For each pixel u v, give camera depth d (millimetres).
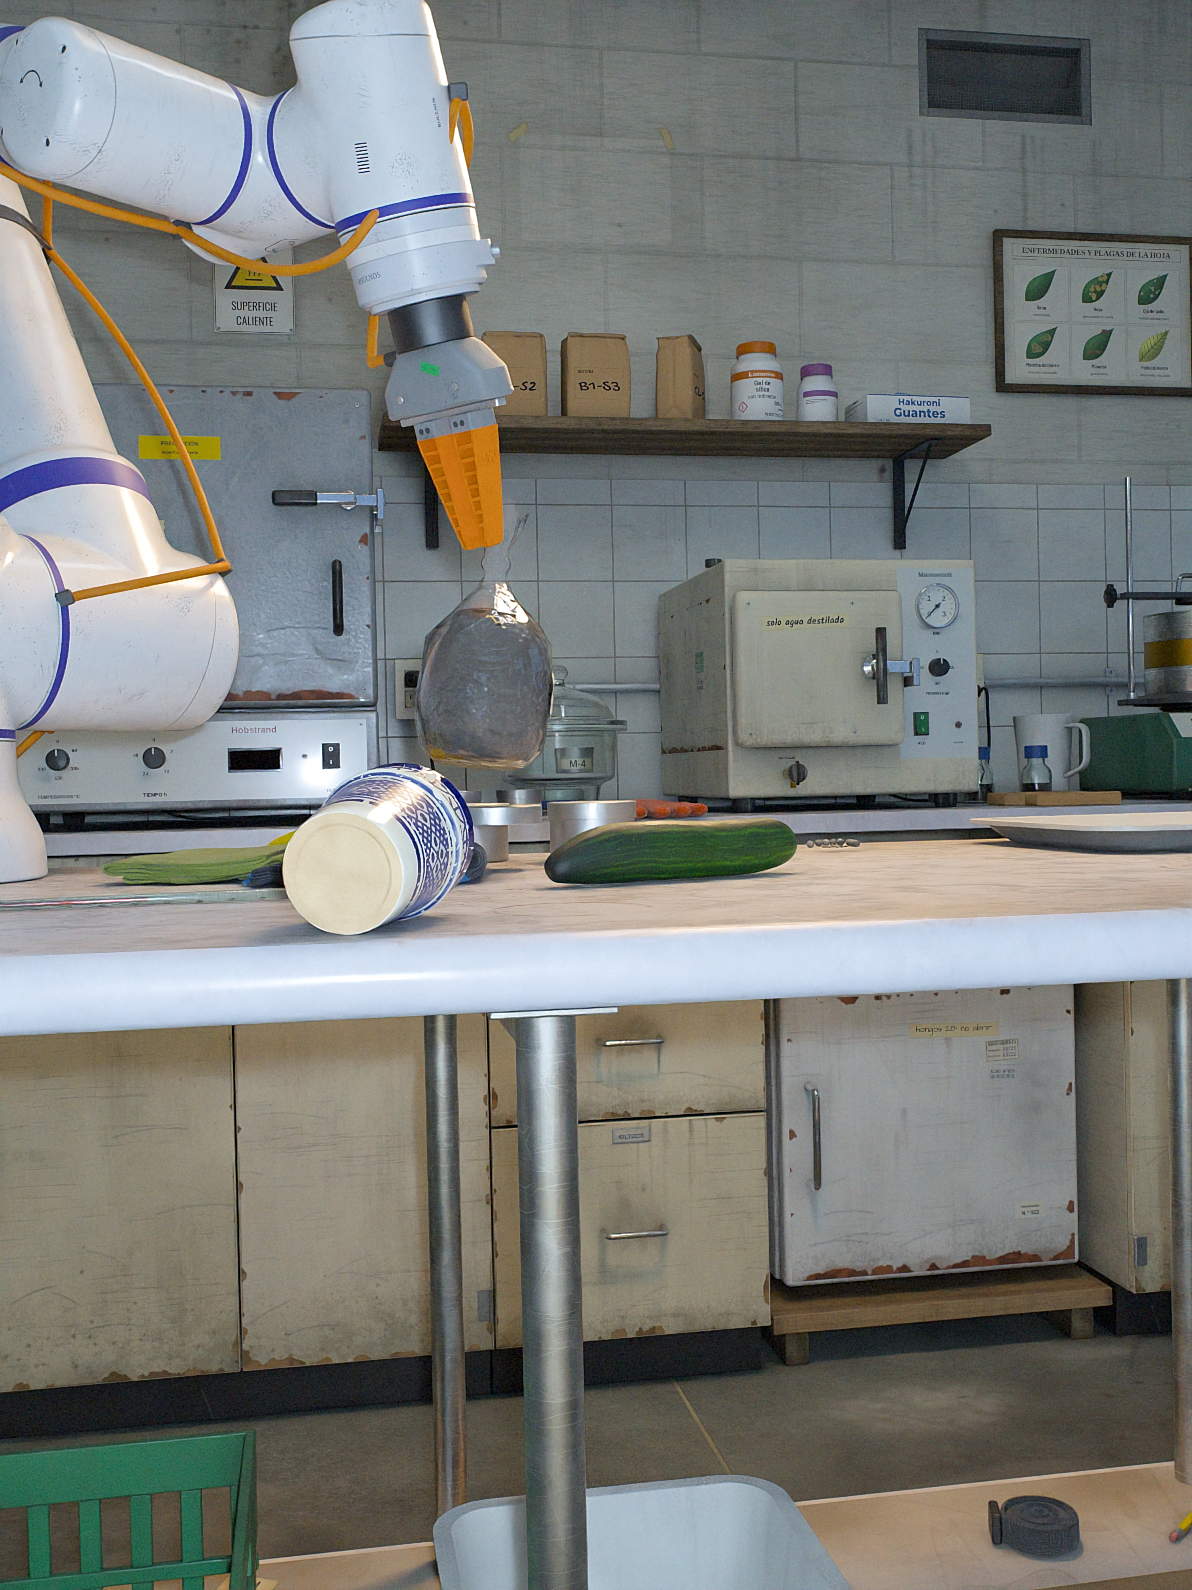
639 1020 2465
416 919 798
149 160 1058
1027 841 1395
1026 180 3282
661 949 713
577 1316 746
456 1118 1387
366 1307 2394
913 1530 1434
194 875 1108
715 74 3161
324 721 2455
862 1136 2620
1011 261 3265
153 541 1332
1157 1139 2624
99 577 1262
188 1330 2348
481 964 697
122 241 2962
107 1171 2325
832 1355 2622
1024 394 3285
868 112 3219
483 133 3080
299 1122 2374
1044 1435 2291
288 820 2822
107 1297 2327
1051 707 3296
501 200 3087
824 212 3205
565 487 3109
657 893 934
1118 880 955
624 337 2978
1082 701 3309
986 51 3294
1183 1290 1511
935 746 2671
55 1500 1172
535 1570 745
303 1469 2233
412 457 3062
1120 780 3017
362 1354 2393
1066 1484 1518
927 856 1254
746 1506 1265
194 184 1091
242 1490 1099
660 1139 2473
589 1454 2261
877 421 3030
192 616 1319
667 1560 1257
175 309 2980
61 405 1353
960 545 3257
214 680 1346
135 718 1322
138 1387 2393
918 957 732
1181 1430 1516
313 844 723
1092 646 3311
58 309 1422
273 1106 2367
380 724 3050
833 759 2640
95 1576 1177
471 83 3075
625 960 708
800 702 2574
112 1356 2329
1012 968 741
